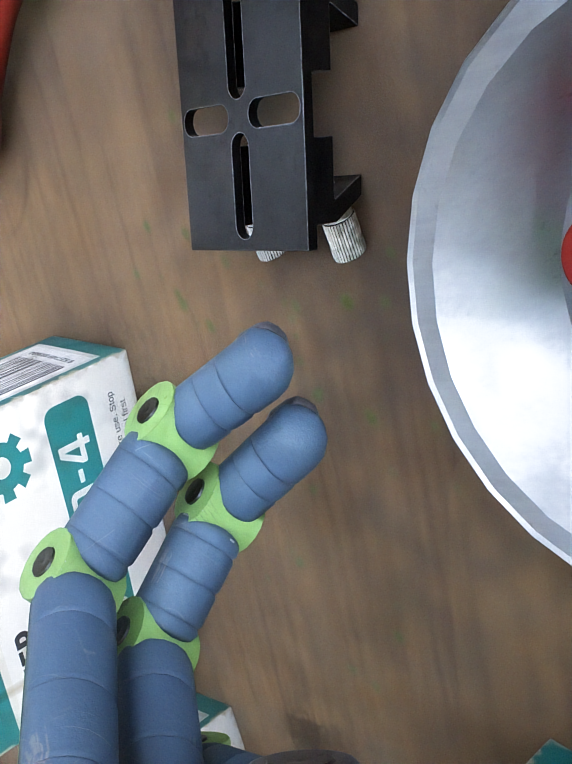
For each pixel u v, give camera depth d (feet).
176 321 1.035
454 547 0.836
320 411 0.906
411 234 0.631
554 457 0.646
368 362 0.828
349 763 0.510
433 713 0.956
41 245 1.203
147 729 0.546
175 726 0.550
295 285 0.862
